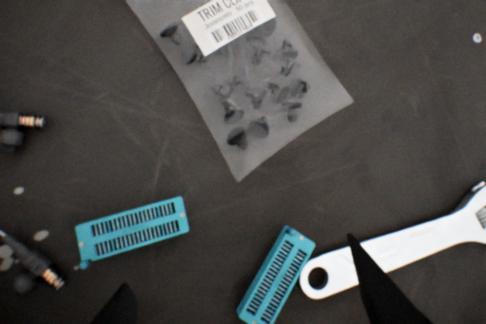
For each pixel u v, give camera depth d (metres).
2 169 0.264
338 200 0.321
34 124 0.266
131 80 0.294
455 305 0.333
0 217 0.260
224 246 0.293
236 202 0.300
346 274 0.304
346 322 0.307
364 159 0.332
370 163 0.333
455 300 0.333
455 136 0.358
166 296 0.278
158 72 0.300
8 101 0.272
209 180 0.297
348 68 0.341
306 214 0.312
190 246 0.287
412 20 0.365
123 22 0.299
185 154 0.296
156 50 0.302
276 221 0.305
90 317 0.264
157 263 0.280
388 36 0.356
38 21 0.284
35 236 0.263
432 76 0.362
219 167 0.301
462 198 0.350
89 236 0.257
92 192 0.276
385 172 0.335
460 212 0.334
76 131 0.279
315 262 0.298
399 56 0.356
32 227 0.264
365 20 0.353
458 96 0.365
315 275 0.307
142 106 0.293
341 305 0.308
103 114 0.286
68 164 0.275
